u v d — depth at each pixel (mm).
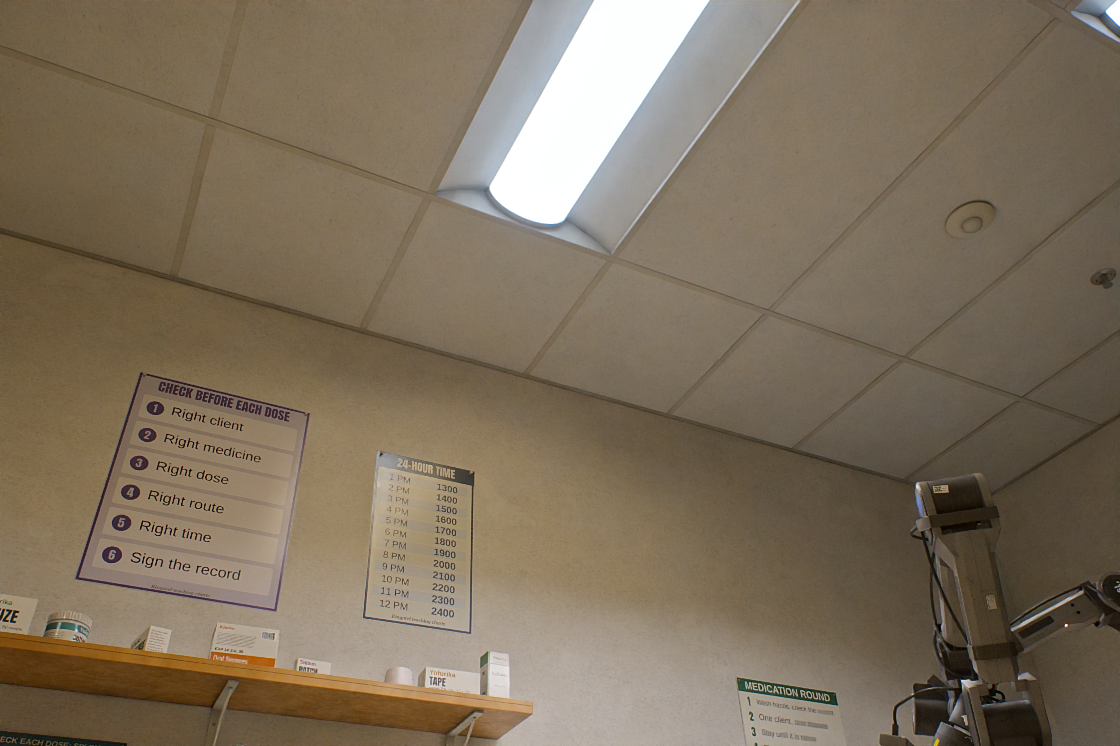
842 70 2439
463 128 2534
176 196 2686
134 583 2376
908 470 4035
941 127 2597
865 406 3644
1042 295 3169
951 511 1212
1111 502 3704
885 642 3498
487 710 2385
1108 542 3673
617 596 3050
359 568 2686
